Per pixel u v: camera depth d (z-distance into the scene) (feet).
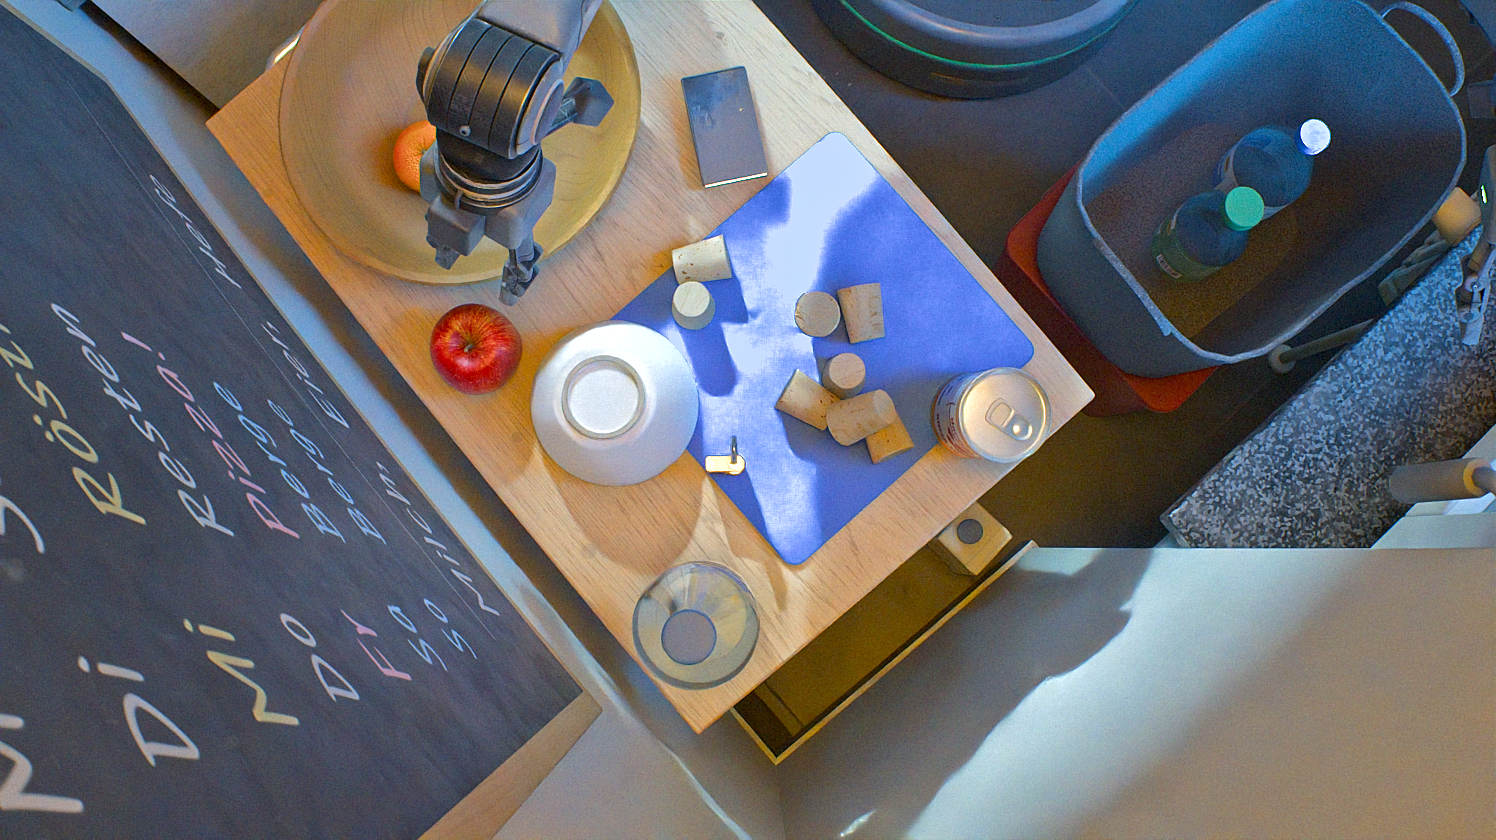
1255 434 4.051
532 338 3.904
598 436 3.652
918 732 4.610
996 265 5.971
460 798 1.787
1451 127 4.355
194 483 1.754
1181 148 5.489
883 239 3.911
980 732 3.970
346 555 2.190
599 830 2.506
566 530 3.860
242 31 4.645
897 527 3.859
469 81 2.546
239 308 2.844
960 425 3.502
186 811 1.098
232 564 1.663
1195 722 2.690
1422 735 1.887
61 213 2.074
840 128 3.951
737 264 3.906
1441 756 1.789
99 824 0.959
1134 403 5.649
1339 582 2.742
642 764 3.387
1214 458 6.565
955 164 6.684
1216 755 2.450
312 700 1.569
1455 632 2.094
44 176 2.131
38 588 1.142
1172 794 2.448
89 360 1.710
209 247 3.022
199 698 1.289
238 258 3.270
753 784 5.015
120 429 1.637
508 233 2.941
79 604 1.196
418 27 3.895
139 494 1.540
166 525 1.550
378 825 1.462
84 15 4.042
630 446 3.678
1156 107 4.700
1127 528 6.539
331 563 2.076
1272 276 5.398
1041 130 6.697
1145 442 6.572
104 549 1.337
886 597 6.516
